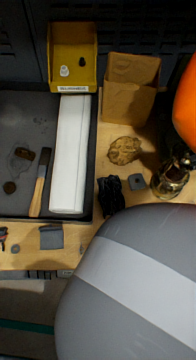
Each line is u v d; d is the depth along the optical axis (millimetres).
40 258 822
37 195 856
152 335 186
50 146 916
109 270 213
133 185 863
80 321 210
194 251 202
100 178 861
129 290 200
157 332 187
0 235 809
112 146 878
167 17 728
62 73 759
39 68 898
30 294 1687
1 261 820
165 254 204
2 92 971
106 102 841
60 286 1700
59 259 821
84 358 200
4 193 872
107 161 906
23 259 821
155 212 227
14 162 901
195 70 258
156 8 696
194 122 261
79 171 837
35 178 886
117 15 721
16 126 936
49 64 707
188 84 262
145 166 902
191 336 187
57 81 760
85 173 851
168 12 714
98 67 891
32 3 689
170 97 905
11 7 699
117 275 208
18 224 849
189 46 808
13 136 926
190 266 199
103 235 240
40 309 1665
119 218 241
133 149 847
